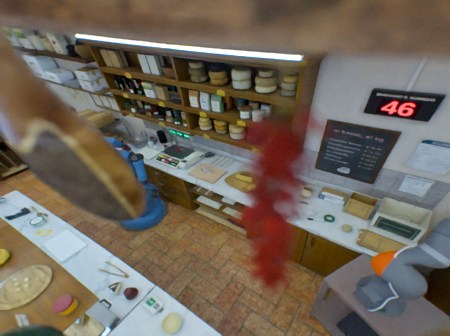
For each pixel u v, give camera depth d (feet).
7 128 1.617
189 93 7.843
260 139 7.742
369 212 6.836
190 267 9.108
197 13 0.921
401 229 6.433
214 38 1.016
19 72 1.444
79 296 4.713
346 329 6.784
